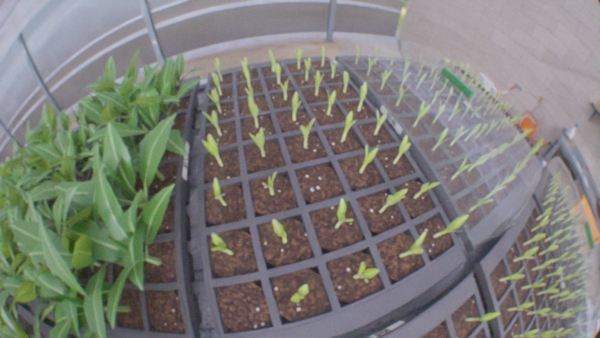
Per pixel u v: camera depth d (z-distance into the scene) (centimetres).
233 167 25.1
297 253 19.0
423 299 19.8
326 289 16.5
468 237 18.6
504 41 108.5
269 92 34.7
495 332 9.9
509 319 9.8
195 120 38.6
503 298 12.1
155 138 17.6
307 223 20.6
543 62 65.9
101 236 11.7
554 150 62.1
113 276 14.5
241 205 22.0
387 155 26.9
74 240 8.9
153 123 22.3
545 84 74.0
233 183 23.4
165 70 25.4
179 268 16.7
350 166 25.6
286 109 31.7
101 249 11.2
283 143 27.2
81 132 19.2
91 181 12.3
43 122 21.0
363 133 29.4
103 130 16.2
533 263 13.5
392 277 17.2
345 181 23.8
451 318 13.1
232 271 17.5
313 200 22.6
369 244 19.2
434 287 20.1
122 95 24.8
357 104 33.8
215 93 27.9
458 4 145.4
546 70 65.9
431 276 16.4
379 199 22.8
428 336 12.3
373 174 24.8
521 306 8.6
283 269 17.7
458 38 177.1
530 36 68.1
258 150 26.8
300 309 15.5
